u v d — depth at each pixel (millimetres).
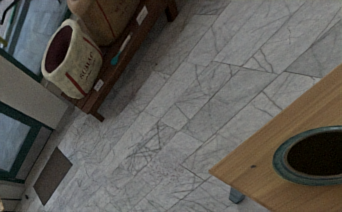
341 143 243
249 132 861
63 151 1973
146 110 1278
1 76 1382
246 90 886
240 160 345
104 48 1321
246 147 340
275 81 814
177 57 1154
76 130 1842
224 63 966
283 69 800
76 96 1404
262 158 323
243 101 890
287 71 790
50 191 2068
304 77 752
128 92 1410
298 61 769
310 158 261
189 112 1068
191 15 1116
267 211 791
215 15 1019
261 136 327
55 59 1294
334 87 273
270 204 310
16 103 1586
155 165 1188
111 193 1430
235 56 932
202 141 1002
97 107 1409
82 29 1425
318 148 257
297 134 277
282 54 807
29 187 2478
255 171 328
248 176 334
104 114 1576
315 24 745
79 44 1096
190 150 1043
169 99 1164
